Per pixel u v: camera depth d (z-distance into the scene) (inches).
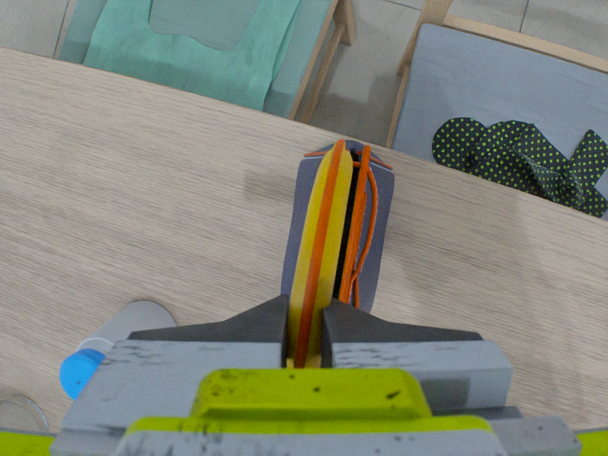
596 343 13.71
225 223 14.58
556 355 13.91
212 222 14.63
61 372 11.22
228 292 14.88
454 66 23.53
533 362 14.03
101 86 14.46
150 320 14.10
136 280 15.20
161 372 3.29
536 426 2.77
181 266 14.95
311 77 41.80
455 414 3.40
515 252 13.65
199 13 24.54
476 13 39.28
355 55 41.08
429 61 23.66
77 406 2.85
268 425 2.24
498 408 3.45
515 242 13.62
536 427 2.77
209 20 24.53
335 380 2.49
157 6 24.74
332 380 2.49
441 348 3.65
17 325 16.06
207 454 2.03
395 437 2.15
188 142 14.37
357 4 40.42
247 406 2.26
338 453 2.05
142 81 14.28
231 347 3.65
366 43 40.82
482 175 23.26
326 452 2.06
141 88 14.31
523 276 13.72
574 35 38.44
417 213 13.85
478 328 14.10
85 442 2.61
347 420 2.28
